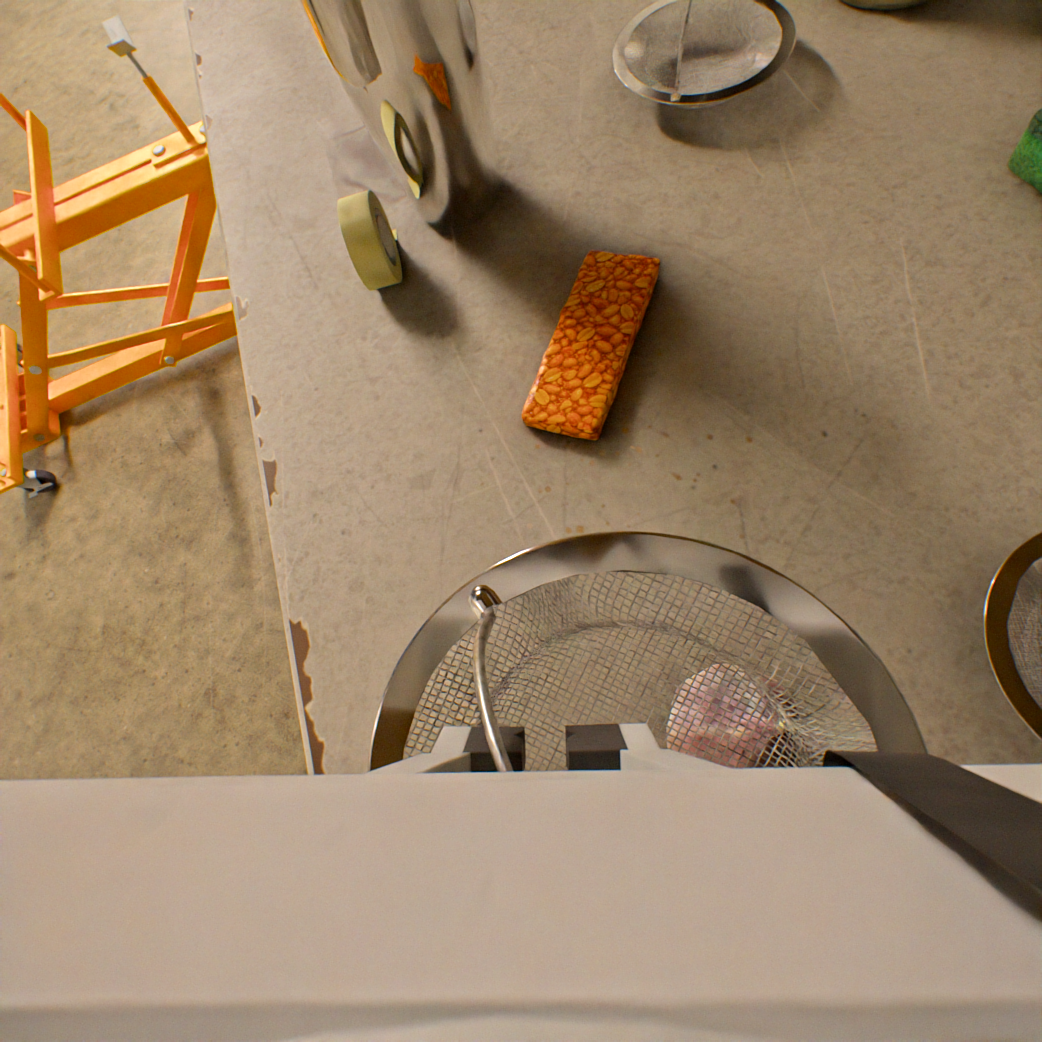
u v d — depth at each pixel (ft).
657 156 1.419
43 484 5.253
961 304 1.153
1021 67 1.325
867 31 1.442
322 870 0.173
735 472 1.114
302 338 1.414
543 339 1.293
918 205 1.247
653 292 1.286
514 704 1.038
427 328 1.359
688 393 1.188
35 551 5.169
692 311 1.252
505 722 1.030
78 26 8.144
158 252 6.242
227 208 1.623
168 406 5.480
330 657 1.126
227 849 0.185
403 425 1.279
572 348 1.213
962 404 1.085
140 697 4.520
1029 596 0.958
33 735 4.566
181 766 4.279
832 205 1.284
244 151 1.696
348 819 0.201
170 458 5.266
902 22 1.432
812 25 1.481
